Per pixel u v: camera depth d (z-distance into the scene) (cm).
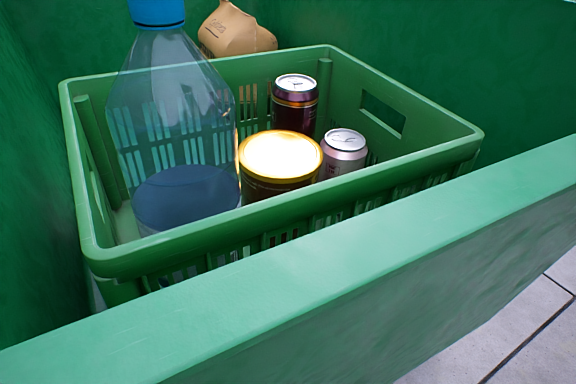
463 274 18.3
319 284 8.0
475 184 11.1
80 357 6.5
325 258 8.5
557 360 72.2
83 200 26.0
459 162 36.7
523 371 70.0
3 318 23.3
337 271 8.2
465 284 20.4
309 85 49.1
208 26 72.9
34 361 6.4
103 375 6.3
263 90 54.3
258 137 45.0
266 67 52.3
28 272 29.5
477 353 72.3
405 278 13.6
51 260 35.6
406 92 43.9
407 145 46.3
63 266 38.4
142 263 23.6
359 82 51.2
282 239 45.5
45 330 28.4
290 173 39.5
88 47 73.7
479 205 10.3
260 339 7.2
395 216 9.8
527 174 11.6
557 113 36.5
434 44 47.2
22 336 24.7
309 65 55.7
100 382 6.2
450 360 70.9
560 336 76.2
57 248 38.8
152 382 6.3
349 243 8.9
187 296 7.5
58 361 6.4
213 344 6.8
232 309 7.4
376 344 19.5
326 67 55.6
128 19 74.7
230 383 11.9
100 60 75.9
